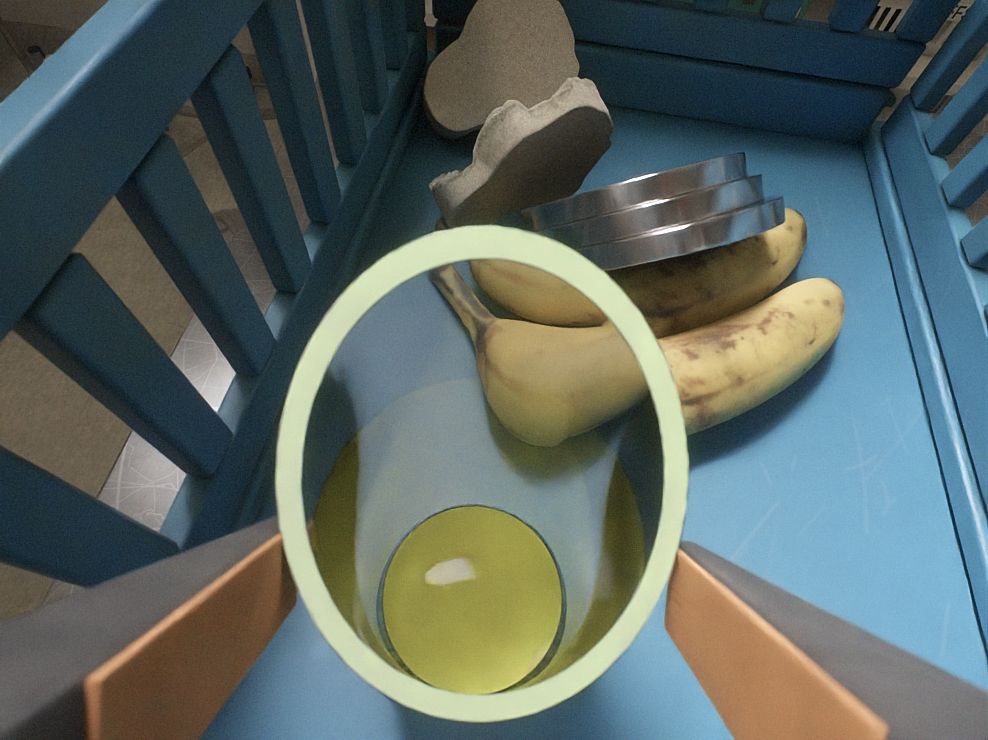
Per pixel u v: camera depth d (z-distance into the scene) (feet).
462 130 1.003
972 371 0.757
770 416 0.804
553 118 0.734
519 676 0.603
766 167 1.084
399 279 0.306
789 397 0.822
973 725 0.166
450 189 0.844
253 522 0.677
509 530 0.683
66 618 0.194
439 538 0.673
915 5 0.929
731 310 0.799
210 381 0.830
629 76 1.092
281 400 0.718
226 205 5.292
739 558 0.699
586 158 0.881
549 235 0.746
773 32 0.990
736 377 0.691
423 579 0.649
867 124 1.089
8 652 0.170
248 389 0.643
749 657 0.246
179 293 4.746
